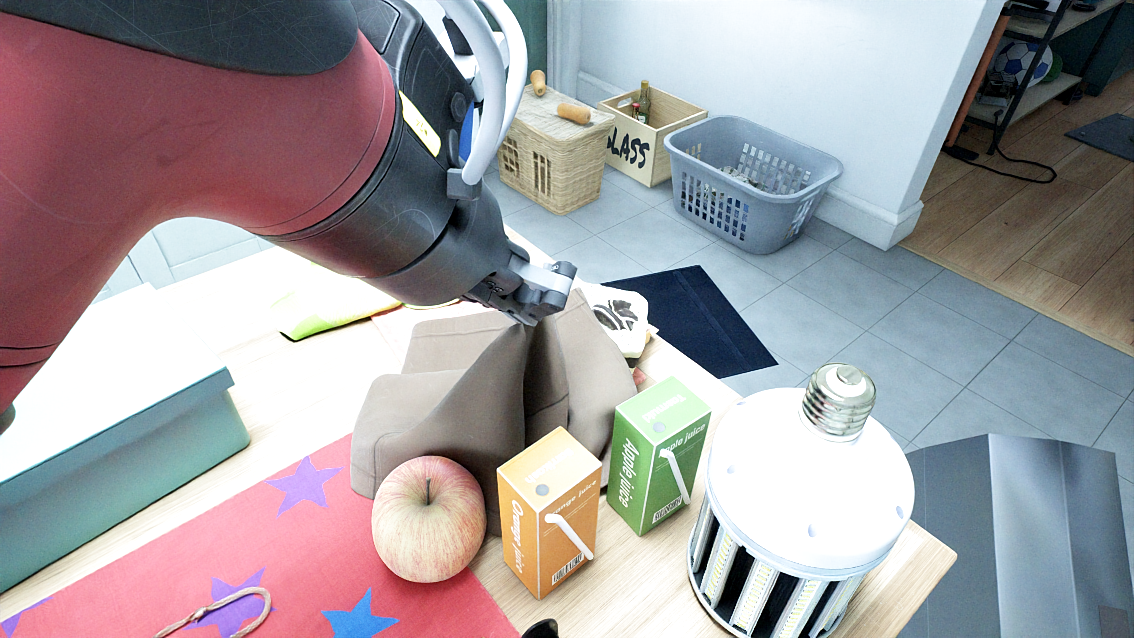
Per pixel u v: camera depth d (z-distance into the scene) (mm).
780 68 2361
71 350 472
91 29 144
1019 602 978
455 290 315
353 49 210
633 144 2591
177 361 466
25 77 143
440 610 425
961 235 2411
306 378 577
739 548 382
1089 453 1043
